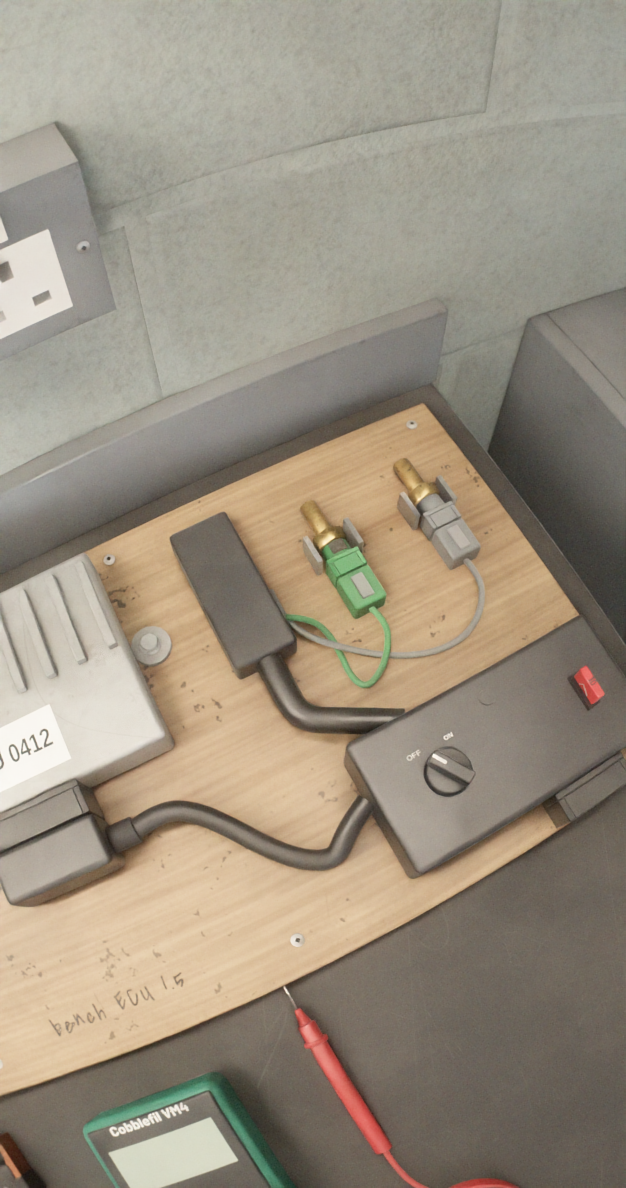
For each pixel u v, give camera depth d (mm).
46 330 308
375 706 436
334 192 374
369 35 287
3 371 369
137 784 416
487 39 311
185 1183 294
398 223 418
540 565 475
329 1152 337
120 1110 322
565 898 401
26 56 224
